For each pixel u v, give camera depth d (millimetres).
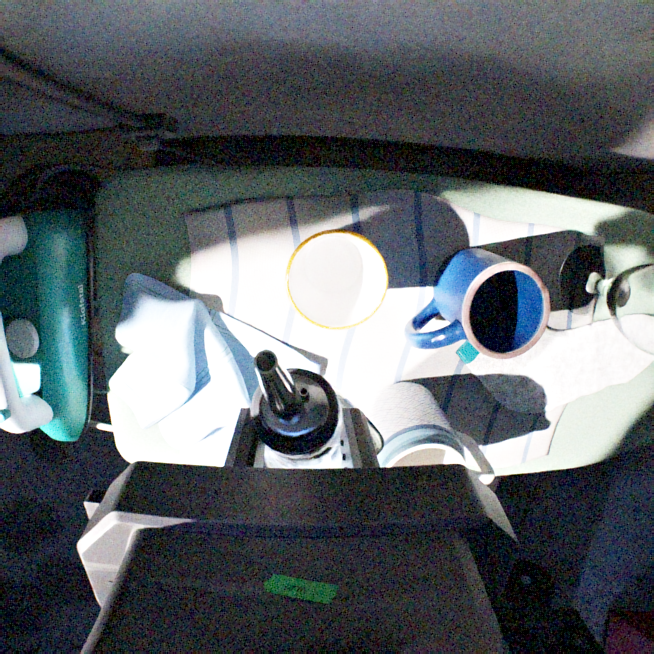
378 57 392
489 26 280
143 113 683
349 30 319
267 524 97
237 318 450
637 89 383
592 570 1740
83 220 414
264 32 326
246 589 81
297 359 455
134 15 279
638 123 506
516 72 378
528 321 374
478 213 425
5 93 487
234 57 399
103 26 296
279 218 423
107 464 1509
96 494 116
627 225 428
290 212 422
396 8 267
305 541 96
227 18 292
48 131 763
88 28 300
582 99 433
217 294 443
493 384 466
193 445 490
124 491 103
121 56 365
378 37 331
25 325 382
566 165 1087
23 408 371
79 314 433
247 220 423
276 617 75
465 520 99
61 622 1774
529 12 253
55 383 415
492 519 101
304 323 453
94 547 98
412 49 356
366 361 465
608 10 250
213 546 92
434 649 68
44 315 389
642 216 426
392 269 439
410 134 957
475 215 425
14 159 793
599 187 1100
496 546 102
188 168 414
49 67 389
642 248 435
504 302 431
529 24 269
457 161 1240
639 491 1614
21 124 678
